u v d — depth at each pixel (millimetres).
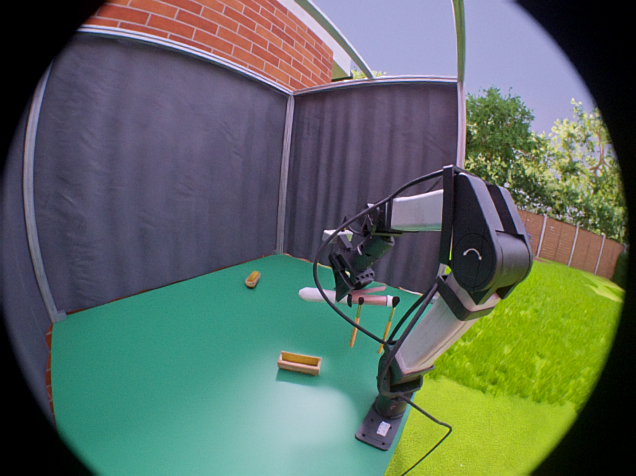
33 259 281
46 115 235
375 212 412
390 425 301
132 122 504
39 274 303
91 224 470
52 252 362
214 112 755
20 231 225
